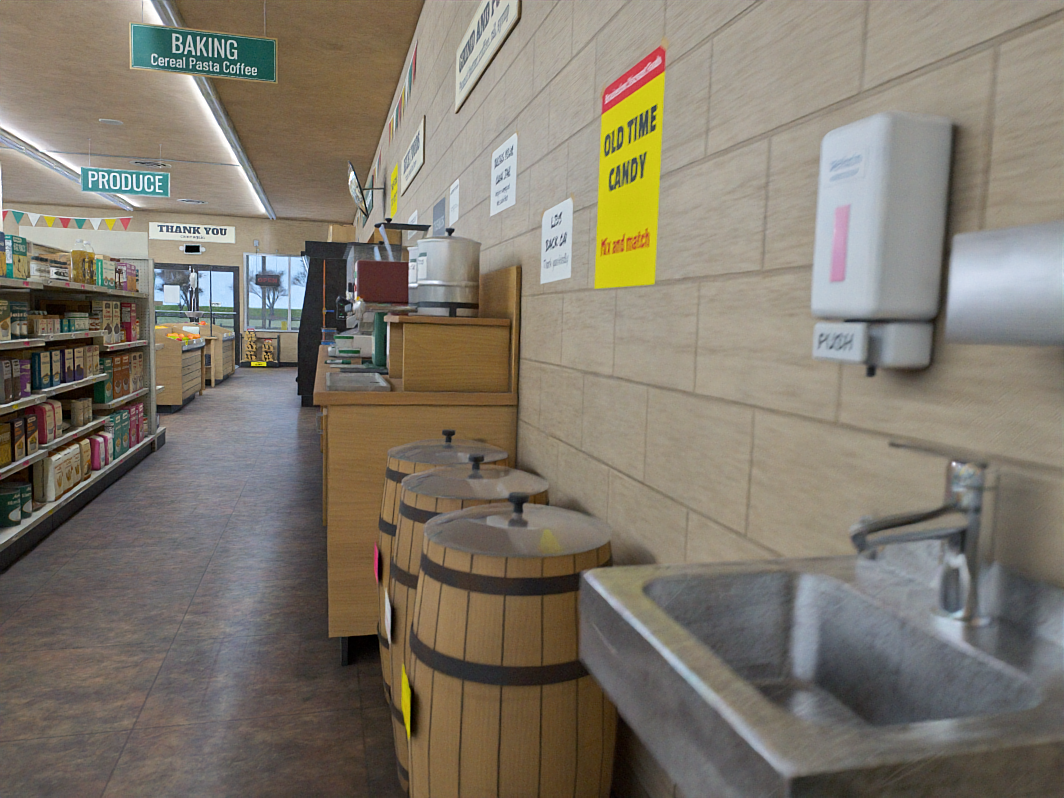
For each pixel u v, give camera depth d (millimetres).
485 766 1358
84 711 2251
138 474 5526
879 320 855
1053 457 711
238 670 2540
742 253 1239
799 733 522
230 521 4354
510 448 2664
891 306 815
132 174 9838
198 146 9938
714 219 1329
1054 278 574
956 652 686
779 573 877
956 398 820
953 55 826
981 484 712
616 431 1768
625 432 1715
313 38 5941
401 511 1876
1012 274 609
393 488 2255
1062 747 529
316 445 6995
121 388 5623
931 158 809
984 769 514
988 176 781
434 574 1414
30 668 2509
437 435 2596
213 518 4406
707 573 858
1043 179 722
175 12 5372
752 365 1209
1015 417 750
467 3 3633
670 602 844
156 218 16558
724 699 564
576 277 2052
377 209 9644
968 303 650
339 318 9881
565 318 2143
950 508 722
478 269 2708
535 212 2451
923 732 529
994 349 774
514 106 2728
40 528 3901
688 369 1421
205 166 11285
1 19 5746
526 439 2548
